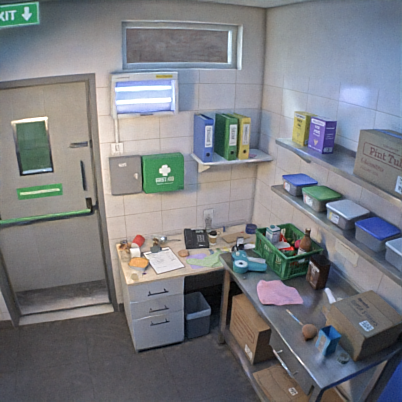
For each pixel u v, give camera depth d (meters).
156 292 2.361
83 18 1.982
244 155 2.507
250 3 2.174
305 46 2.022
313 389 1.454
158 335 2.544
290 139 2.107
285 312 1.797
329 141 1.796
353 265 1.889
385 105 1.517
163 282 2.345
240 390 2.259
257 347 2.178
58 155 2.433
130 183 2.501
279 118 2.457
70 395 2.144
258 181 2.898
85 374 2.338
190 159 2.658
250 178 2.917
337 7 1.674
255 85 2.584
